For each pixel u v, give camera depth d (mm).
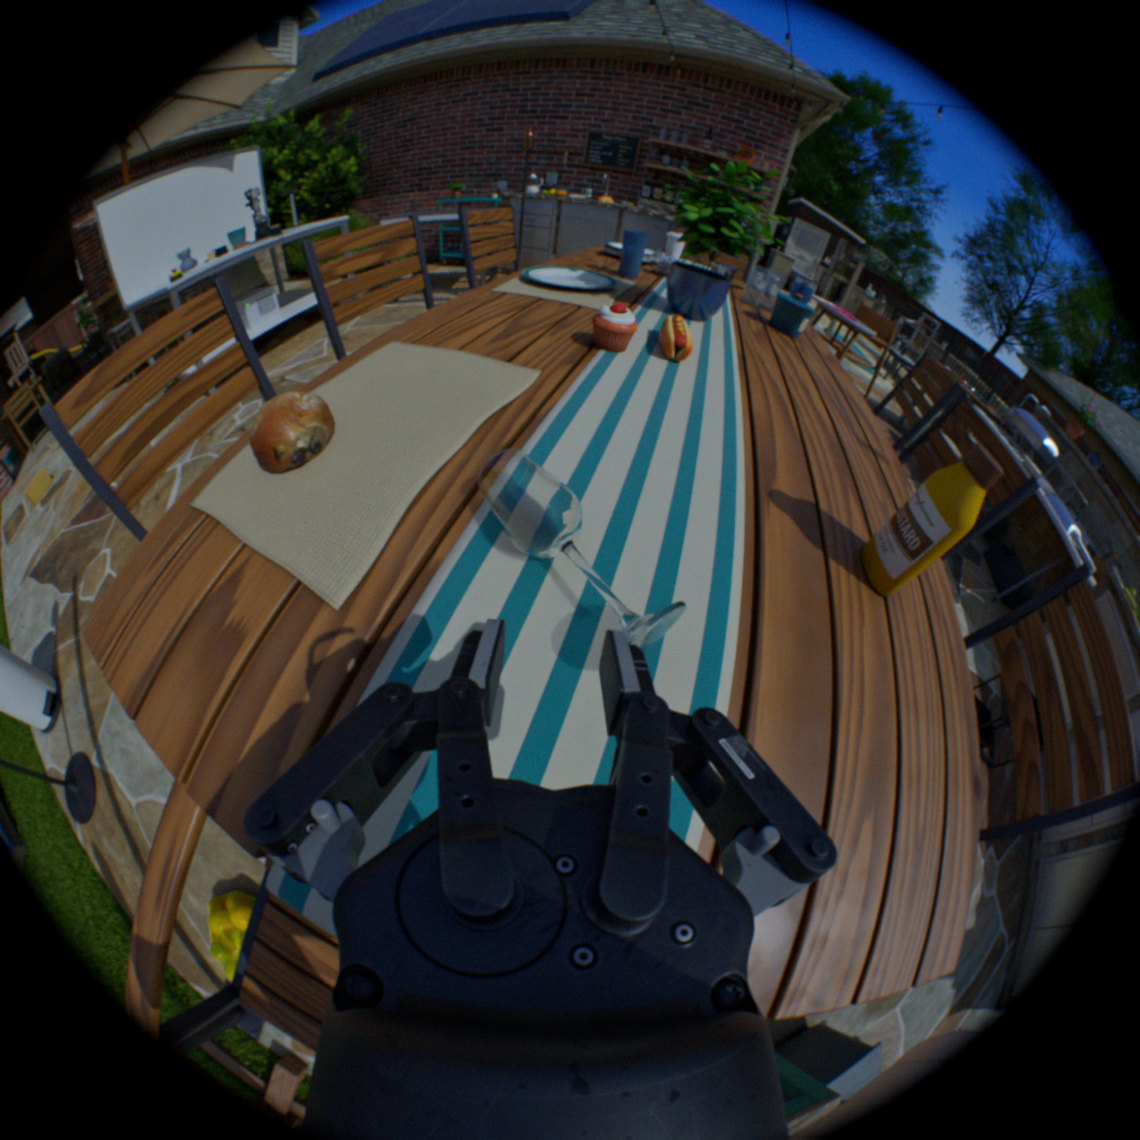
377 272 882
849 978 114
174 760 156
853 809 198
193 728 174
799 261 7221
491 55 1284
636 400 448
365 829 168
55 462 1210
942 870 154
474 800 64
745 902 50
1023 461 1223
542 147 2328
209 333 469
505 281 750
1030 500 1493
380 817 175
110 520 1028
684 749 97
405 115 1996
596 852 61
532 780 202
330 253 699
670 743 98
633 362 517
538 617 264
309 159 2054
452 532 298
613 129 2022
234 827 147
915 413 1032
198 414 523
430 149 2438
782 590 305
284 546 267
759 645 271
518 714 224
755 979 128
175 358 416
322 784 63
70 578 803
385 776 87
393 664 230
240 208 1385
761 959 137
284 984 210
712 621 277
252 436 283
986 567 1634
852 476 449
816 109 1148
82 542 920
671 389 482
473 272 1226
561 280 776
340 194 2563
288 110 1416
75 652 658
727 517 345
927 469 809
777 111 1310
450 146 2401
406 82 1569
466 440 361
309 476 315
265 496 295
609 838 58
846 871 170
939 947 106
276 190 2224
